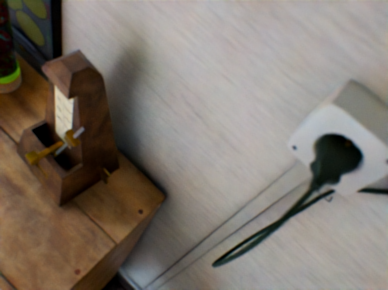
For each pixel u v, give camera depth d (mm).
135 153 607
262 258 544
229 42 348
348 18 267
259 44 328
